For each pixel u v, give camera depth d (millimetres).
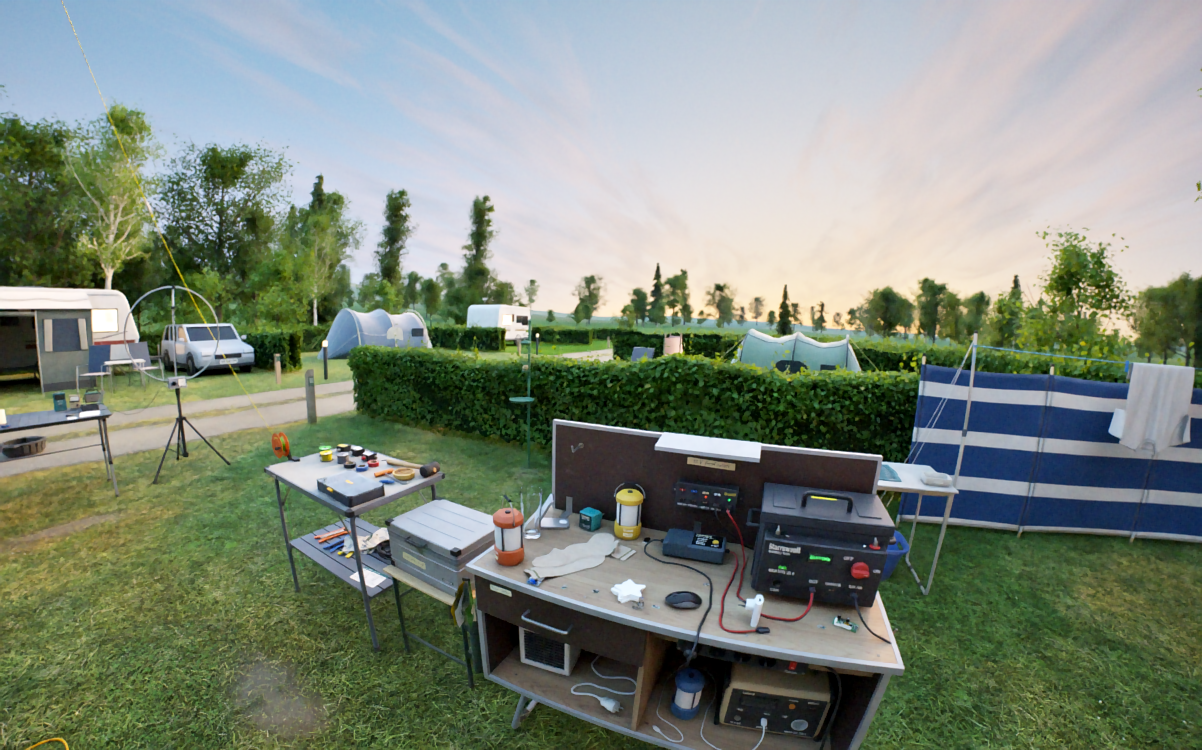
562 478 1448
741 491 1189
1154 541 1689
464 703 1262
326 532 1894
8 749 577
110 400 5368
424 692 1280
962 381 2291
